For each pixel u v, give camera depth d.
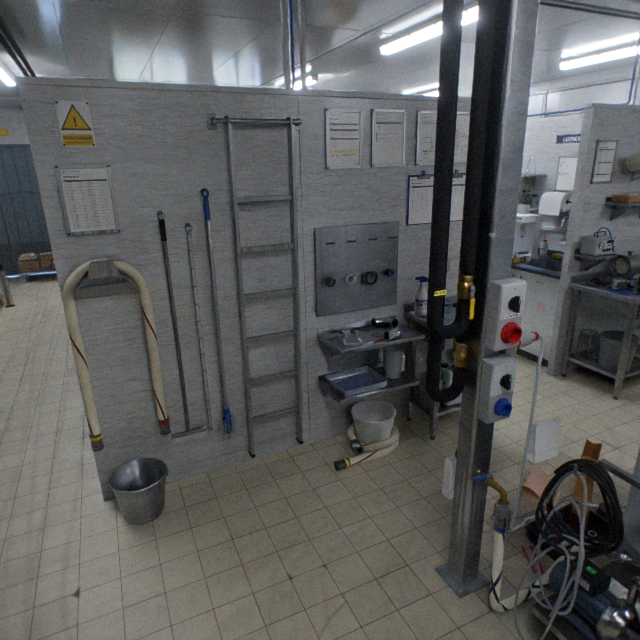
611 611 1.610
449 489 2.065
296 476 2.926
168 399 2.734
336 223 2.876
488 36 1.392
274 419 3.083
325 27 4.187
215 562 2.304
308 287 2.917
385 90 7.948
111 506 2.702
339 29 4.257
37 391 4.128
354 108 2.719
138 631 1.969
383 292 3.149
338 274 2.964
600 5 3.767
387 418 3.273
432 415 3.218
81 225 2.288
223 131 2.451
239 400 2.933
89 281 2.380
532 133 4.810
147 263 2.474
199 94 2.354
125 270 2.307
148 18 3.839
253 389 2.954
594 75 6.760
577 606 1.721
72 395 4.040
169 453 2.832
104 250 2.370
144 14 3.737
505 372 1.745
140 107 2.261
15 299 7.099
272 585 2.171
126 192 2.338
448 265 3.278
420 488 2.793
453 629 1.948
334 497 2.734
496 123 1.540
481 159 1.507
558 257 4.615
